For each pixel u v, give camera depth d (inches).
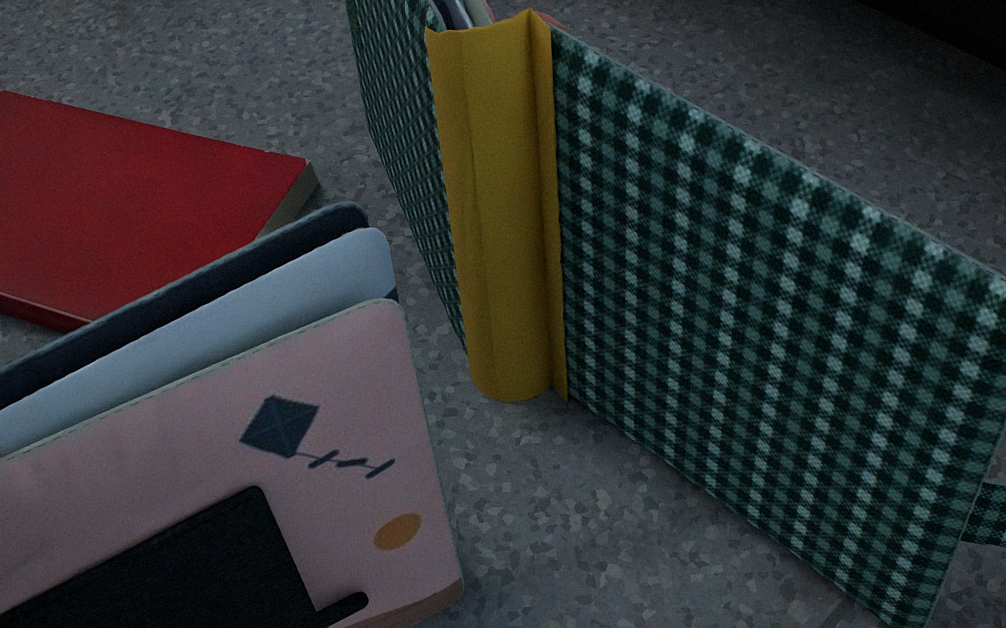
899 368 13.05
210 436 12.25
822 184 12.58
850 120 22.98
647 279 15.58
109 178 22.36
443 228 17.78
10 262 21.09
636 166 14.40
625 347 16.91
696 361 15.84
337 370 12.49
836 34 24.66
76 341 11.98
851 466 14.69
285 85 24.68
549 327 18.46
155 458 12.09
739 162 13.15
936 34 24.30
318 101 24.29
